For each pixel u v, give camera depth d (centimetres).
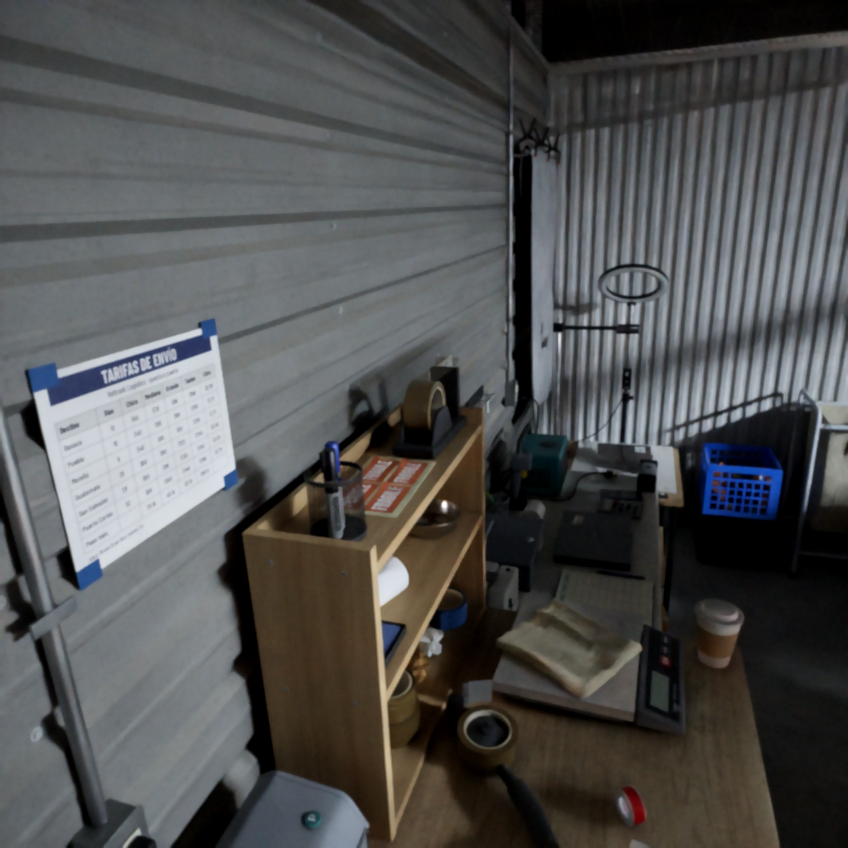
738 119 304.7
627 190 329.2
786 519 355.8
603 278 313.5
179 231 79.6
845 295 313.6
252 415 94.1
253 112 92.3
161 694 79.1
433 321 172.6
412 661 126.8
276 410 100.2
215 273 83.7
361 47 123.4
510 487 237.0
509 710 122.4
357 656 88.1
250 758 101.4
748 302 327.6
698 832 97.4
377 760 93.2
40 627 59.1
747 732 115.1
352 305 128.4
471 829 99.4
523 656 125.9
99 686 72.2
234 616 93.1
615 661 122.9
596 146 328.6
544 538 216.8
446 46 167.5
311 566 85.7
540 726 118.3
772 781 209.6
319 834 83.3
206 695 91.2
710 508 332.1
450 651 136.5
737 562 329.9
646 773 107.8
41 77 60.5
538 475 244.2
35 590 59.2
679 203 324.5
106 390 67.5
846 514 306.4
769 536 320.6
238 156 86.6
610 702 115.0
